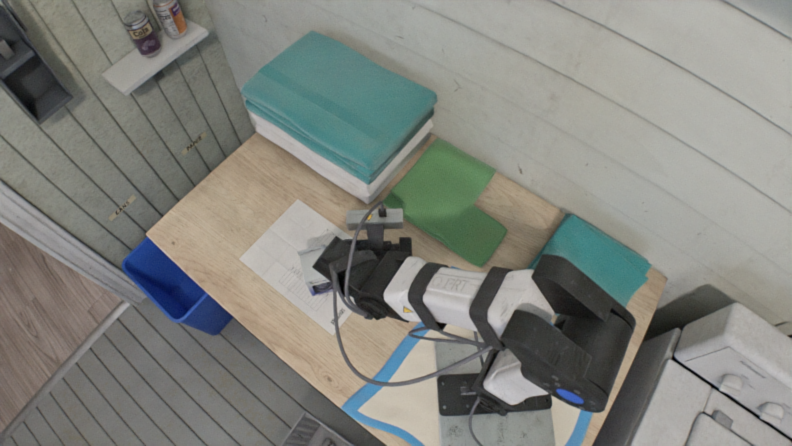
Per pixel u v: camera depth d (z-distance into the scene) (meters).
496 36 0.680
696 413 0.677
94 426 1.446
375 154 0.754
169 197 1.544
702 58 0.488
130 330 1.633
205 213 0.874
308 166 0.934
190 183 1.602
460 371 0.722
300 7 0.950
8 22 0.765
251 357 1.601
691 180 0.635
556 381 0.340
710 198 0.631
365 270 0.560
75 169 1.135
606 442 0.748
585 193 0.827
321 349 0.747
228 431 1.469
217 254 0.831
